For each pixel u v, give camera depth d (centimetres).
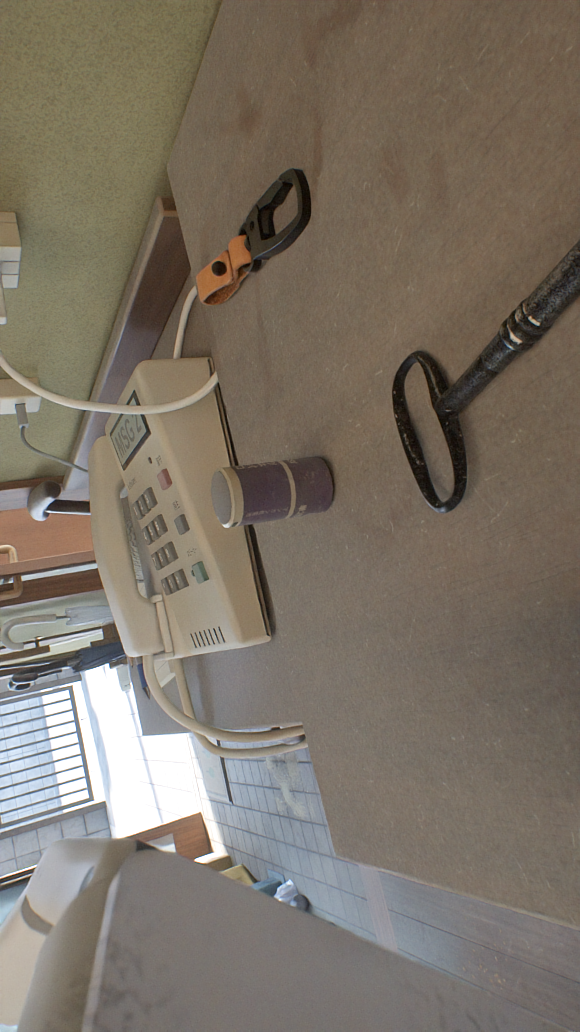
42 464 97.2
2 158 44.3
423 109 23.7
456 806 27.6
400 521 28.3
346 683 34.2
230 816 324.0
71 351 69.6
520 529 22.5
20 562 188.8
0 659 264.4
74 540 215.5
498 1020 9.0
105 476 62.3
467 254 22.8
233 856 328.7
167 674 75.3
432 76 23.1
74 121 42.9
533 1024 9.3
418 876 30.8
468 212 22.5
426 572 27.2
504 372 22.1
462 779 27.0
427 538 26.9
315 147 29.9
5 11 35.2
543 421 21.0
